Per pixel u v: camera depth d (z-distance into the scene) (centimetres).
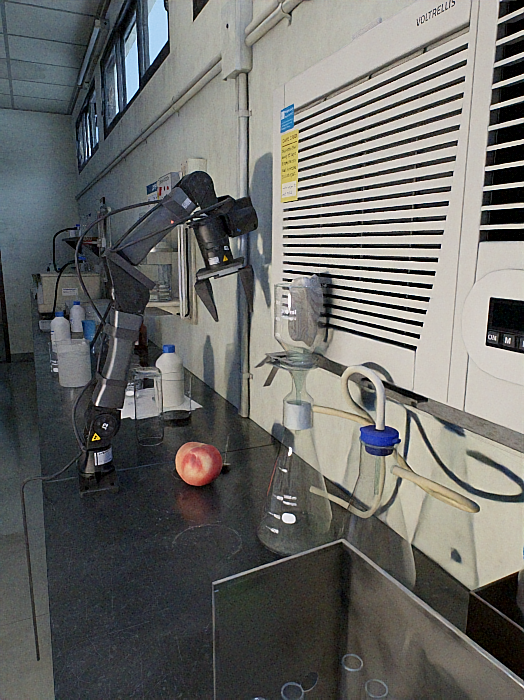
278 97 86.2
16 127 513.4
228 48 123.3
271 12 108.1
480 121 49.0
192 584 72.1
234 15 118.5
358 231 68.6
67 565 76.3
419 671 41.4
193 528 86.3
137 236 97.9
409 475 61.1
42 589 189.8
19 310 545.8
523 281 45.9
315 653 49.8
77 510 92.0
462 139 51.2
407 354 61.4
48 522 88.0
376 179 64.2
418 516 80.4
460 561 72.9
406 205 62.1
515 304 46.7
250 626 45.2
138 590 70.8
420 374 59.6
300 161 84.7
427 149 58.2
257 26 114.9
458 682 37.9
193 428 133.3
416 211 58.1
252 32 116.0
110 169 321.7
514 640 38.5
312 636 49.2
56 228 545.4
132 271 97.5
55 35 328.7
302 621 48.2
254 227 108.6
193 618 65.5
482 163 49.2
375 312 66.6
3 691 146.5
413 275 59.4
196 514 90.8
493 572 67.5
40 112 519.4
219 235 104.6
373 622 46.1
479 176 49.7
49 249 546.5
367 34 63.5
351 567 48.2
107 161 337.6
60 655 59.6
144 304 100.1
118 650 60.3
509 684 33.9
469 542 71.0
